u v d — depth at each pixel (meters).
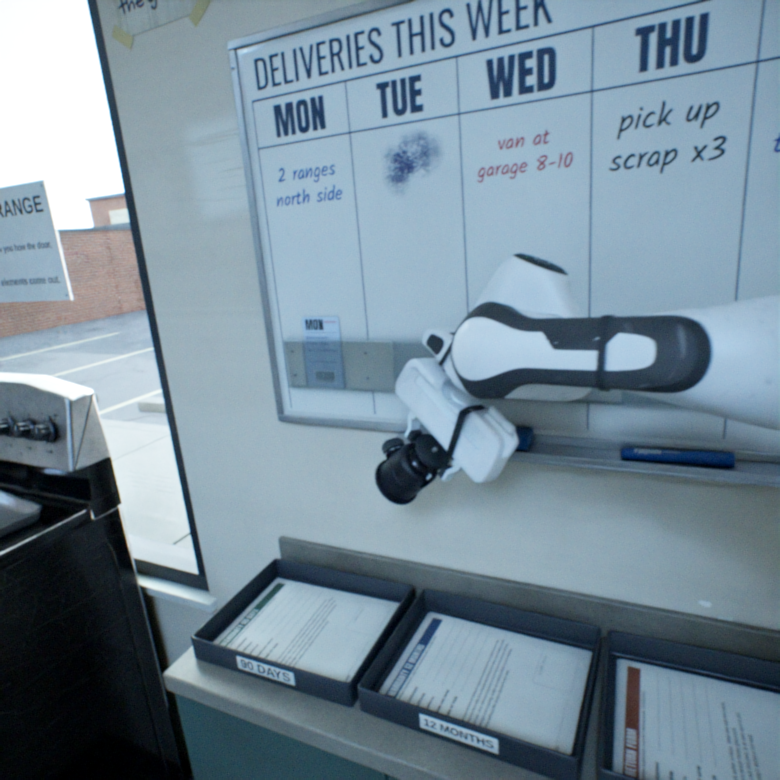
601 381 0.464
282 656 0.920
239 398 1.139
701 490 0.809
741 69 0.651
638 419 0.807
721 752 0.703
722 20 0.647
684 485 0.817
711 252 0.713
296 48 0.872
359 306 0.950
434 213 0.851
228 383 1.141
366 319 0.951
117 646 1.319
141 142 1.068
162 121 1.033
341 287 0.954
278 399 1.073
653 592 0.881
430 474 0.811
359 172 0.884
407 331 0.925
